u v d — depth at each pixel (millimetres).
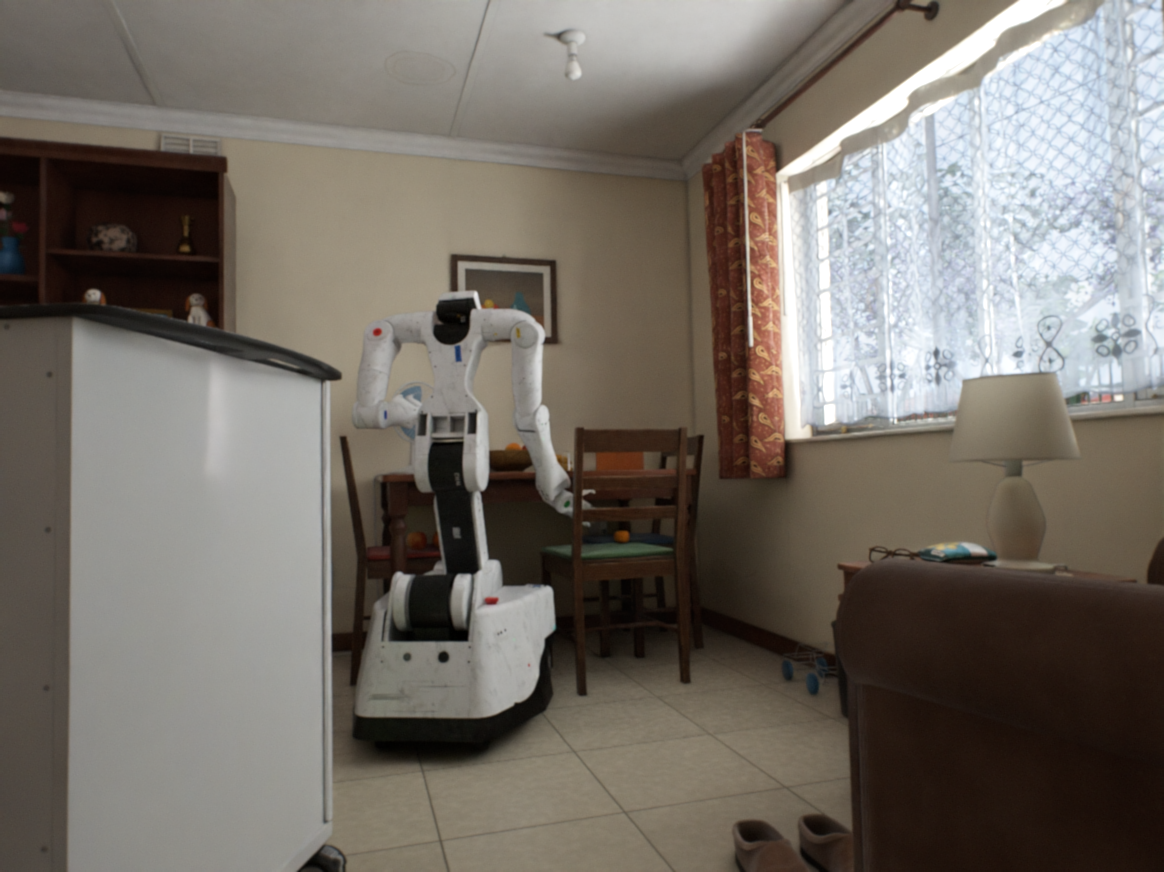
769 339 3021
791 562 3093
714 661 3068
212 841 1087
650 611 3246
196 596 1066
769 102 3206
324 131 3456
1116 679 692
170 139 3309
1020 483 1584
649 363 3896
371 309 3520
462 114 3372
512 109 3344
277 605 1277
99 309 862
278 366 1312
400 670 2098
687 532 3076
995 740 810
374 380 2379
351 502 2858
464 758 2071
